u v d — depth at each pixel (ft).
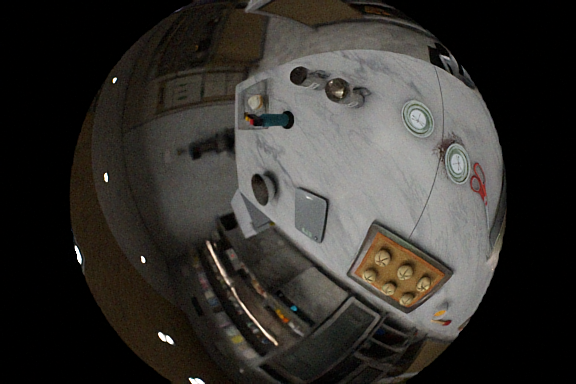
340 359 2.494
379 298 1.399
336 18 1.419
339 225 1.795
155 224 6.826
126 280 1.632
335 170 1.612
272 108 2.067
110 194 2.321
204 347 3.443
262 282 6.016
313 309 4.876
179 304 5.469
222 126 7.761
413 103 0.653
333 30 2.223
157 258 6.356
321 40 2.868
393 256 1.241
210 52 3.660
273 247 8.090
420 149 0.809
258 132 2.569
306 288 5.832
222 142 6.895
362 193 1.428
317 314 4.648
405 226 1.102
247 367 2.974
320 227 1.990
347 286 5.944
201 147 6.427
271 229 9.770
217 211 9.985
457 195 0.570
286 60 4.479
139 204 5.608
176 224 8.028
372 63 0.753
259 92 2.173
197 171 7.921
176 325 3.052
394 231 1.214
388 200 1.208
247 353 3.564
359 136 1.250
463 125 0.298
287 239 8.872
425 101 0.568
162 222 7.203
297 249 8.353
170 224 7.690
